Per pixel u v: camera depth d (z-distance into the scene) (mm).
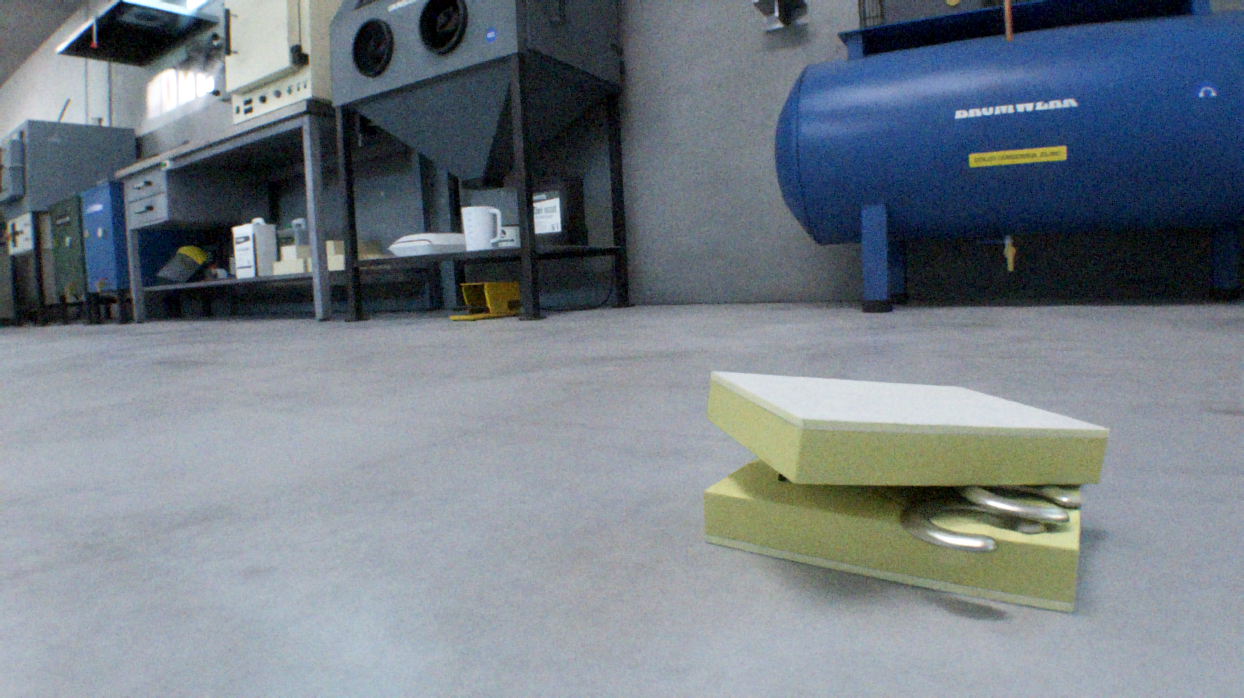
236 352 1373
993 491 273
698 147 2332
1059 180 1353
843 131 1532
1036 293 1850
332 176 3356
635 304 2528
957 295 1961
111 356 1426
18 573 269
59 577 269
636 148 2456
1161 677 170
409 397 723
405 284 3156
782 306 2019
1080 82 1281
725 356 932
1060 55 1317
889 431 240
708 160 2318
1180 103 1184
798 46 2119
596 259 2595
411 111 2237
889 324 1282
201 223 3330
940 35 1611
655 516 335
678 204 2394
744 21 2200
